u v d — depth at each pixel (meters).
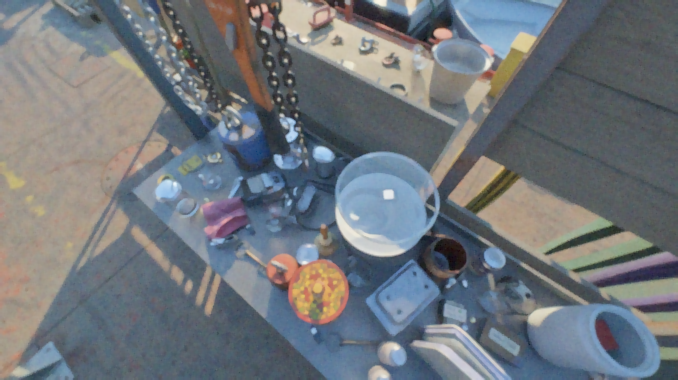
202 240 0.866
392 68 1.247
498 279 0.811
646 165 0.516
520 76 0.498
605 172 0.573
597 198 0.625
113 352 1.398
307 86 0.948
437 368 0.641
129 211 1.803
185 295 1.540
